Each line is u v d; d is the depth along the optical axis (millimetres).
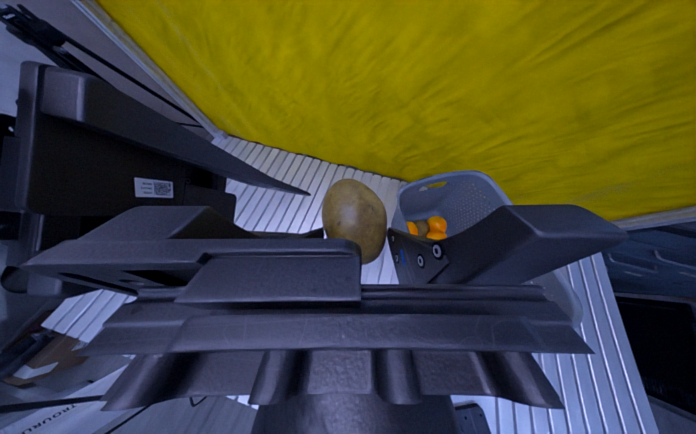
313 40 313
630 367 418
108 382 226
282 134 586
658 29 213
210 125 650
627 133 309
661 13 204
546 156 386
